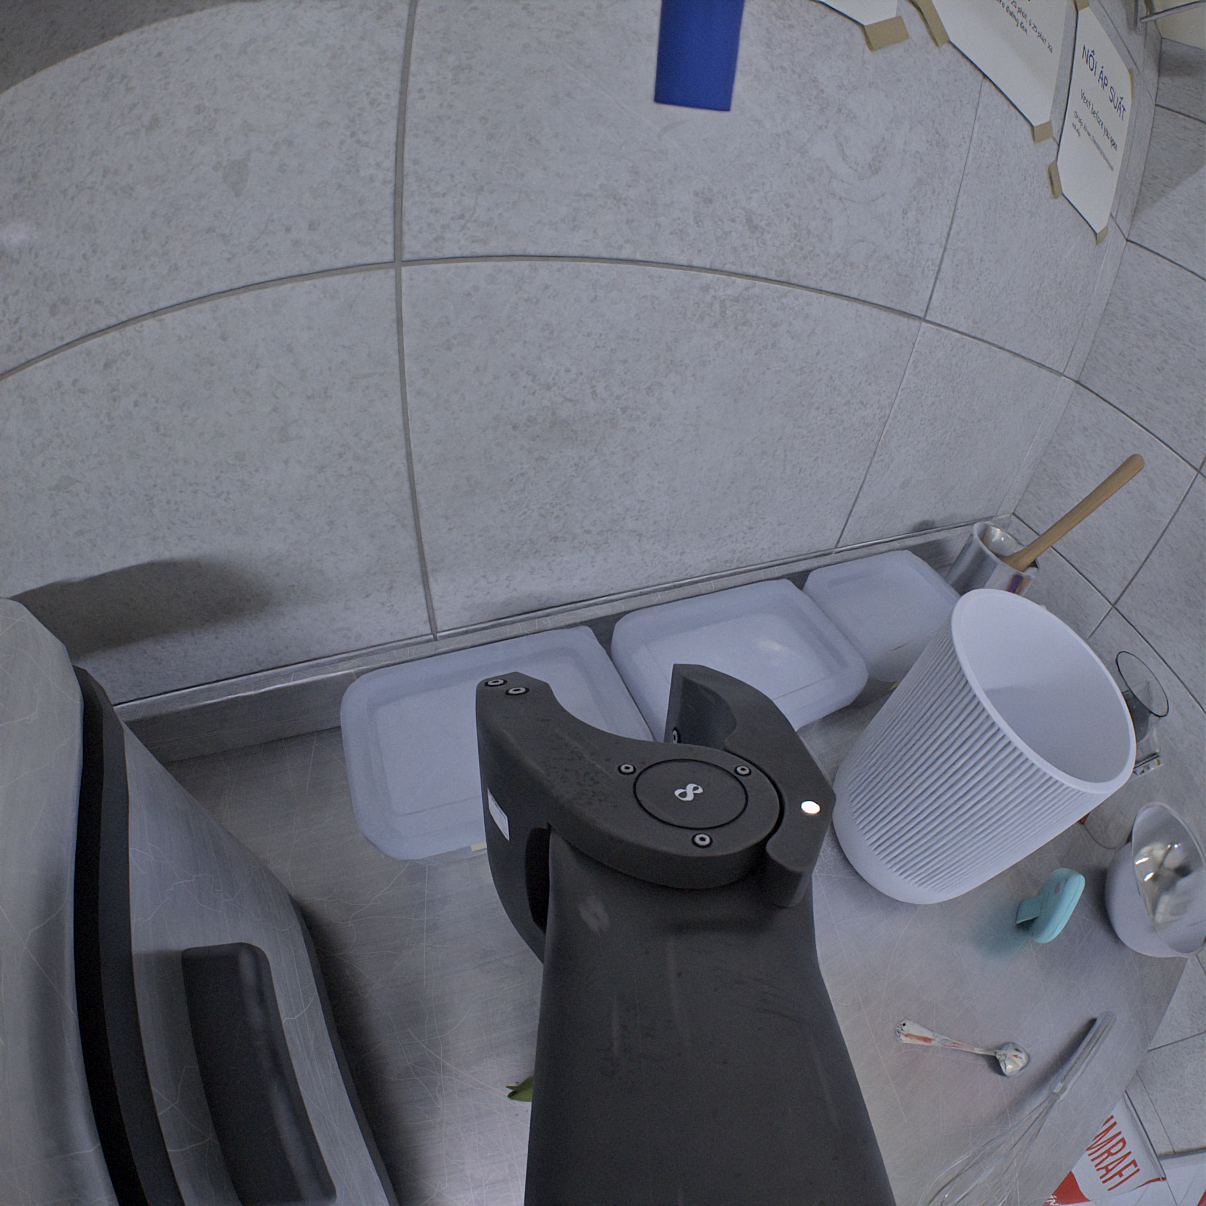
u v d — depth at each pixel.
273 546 0.266
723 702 0.163
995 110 0.204
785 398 0.352
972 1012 0.230
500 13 0.121
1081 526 0.578
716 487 0.387
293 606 0.300
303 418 0.228
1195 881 0.228
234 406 0.204
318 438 0.239
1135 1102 0.314
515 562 0.357
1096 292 0.401
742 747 0.134
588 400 0.295
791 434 0.380
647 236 0.234
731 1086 0.054
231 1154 0.058
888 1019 0.235
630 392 0.302
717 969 0.077
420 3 0.105
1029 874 0.308
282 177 0.143
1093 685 0.238
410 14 0.109
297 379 0.213
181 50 0.071
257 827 0.285
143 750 0.141
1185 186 0.216
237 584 0.269
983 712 0.202
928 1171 0.147
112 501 0.194
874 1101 0.193
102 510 0.193
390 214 0.179
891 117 0.206
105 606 0.225
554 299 0.243
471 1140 0.172
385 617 0.340
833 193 0.243
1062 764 0.252
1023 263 0.332
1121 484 0.351
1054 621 0.261
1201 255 0.250
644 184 0.211
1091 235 0.328
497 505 0.320
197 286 0.156
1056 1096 0.151
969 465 0.529
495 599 0.373
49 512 0.172
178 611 0.258
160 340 0.162
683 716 0.189
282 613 0.299
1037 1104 0.162
